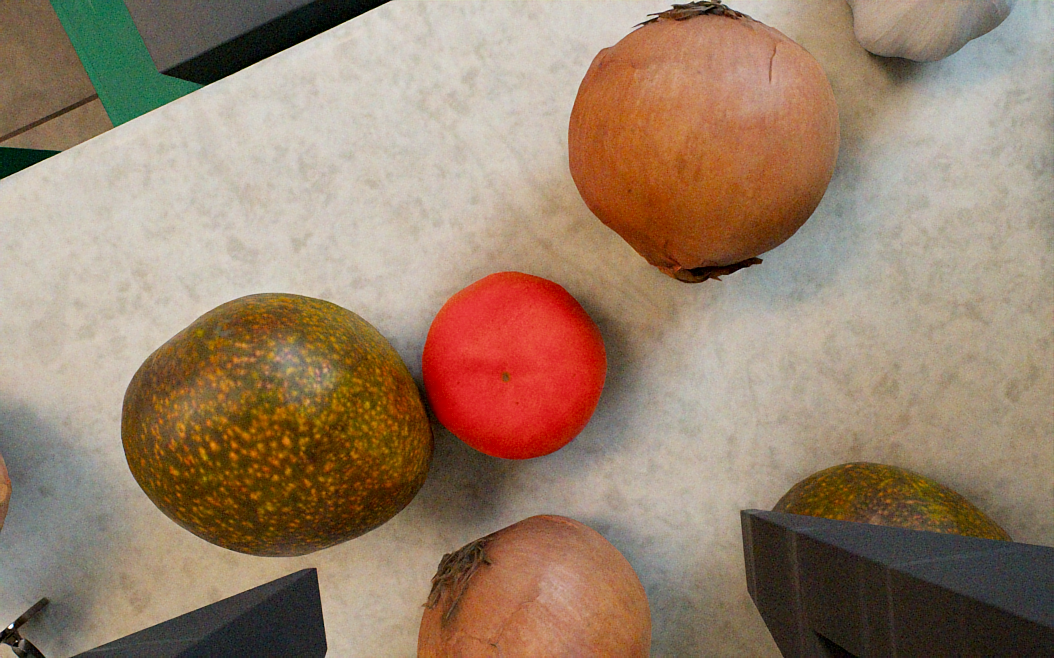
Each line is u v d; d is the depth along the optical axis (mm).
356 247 285
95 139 285
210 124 280
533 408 239
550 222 281
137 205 285
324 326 223
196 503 209
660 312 285
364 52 275
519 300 242
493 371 238
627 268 283
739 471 292
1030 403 285
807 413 288
